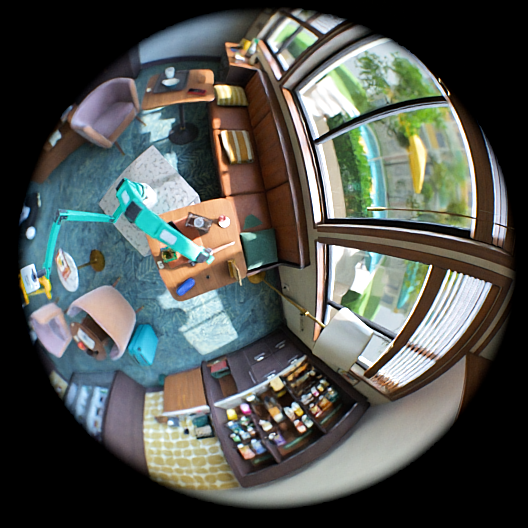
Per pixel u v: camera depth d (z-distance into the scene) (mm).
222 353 1797
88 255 506
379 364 573
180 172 999
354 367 882
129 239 489
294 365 1442
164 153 816
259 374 1391
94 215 196
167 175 532
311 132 652
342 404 822
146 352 750
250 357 1714
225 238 779
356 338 445
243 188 1024
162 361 1212
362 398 620
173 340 1307
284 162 794
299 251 1044
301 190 915
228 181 940
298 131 644
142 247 552
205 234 708
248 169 994
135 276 956
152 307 1112
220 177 911
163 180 528
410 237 345
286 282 1731
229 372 1608
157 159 456
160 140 719
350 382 877
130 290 927
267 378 1312
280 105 606
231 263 805
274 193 1018
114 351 386
